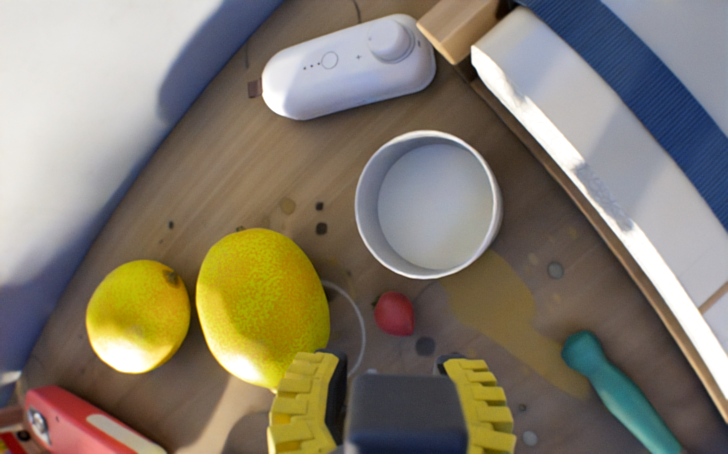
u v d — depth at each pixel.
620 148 0.167
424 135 0.241
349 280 0.302
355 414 0.090
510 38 0.183
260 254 0.259
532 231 0.261
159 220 0.366
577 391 0.250
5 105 0.227
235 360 0.255
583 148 0.173
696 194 0.156
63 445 0.367
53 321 0.438
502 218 0.267
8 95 0.224
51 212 0.334
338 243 0.306
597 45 0.167
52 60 0.231
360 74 0.264
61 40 0.224
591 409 0.248
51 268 0.388
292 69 0.280
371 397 0.096
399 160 0.264
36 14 0.197
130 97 0.304
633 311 0.240
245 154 0.332
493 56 0.186
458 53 0.224
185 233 0.355
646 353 0.236
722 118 0.150
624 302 0.242
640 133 0.164
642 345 0.237
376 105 0.295
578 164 0.176
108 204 0.381
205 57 0.322
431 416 0.090
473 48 0.199
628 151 0.166
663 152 0.160
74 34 0.228
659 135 0.159
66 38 0.226
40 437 0.392
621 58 0.163
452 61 0.228
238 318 0.248
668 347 0.231
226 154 0.339
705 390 0.222
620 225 0.172
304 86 0.277
